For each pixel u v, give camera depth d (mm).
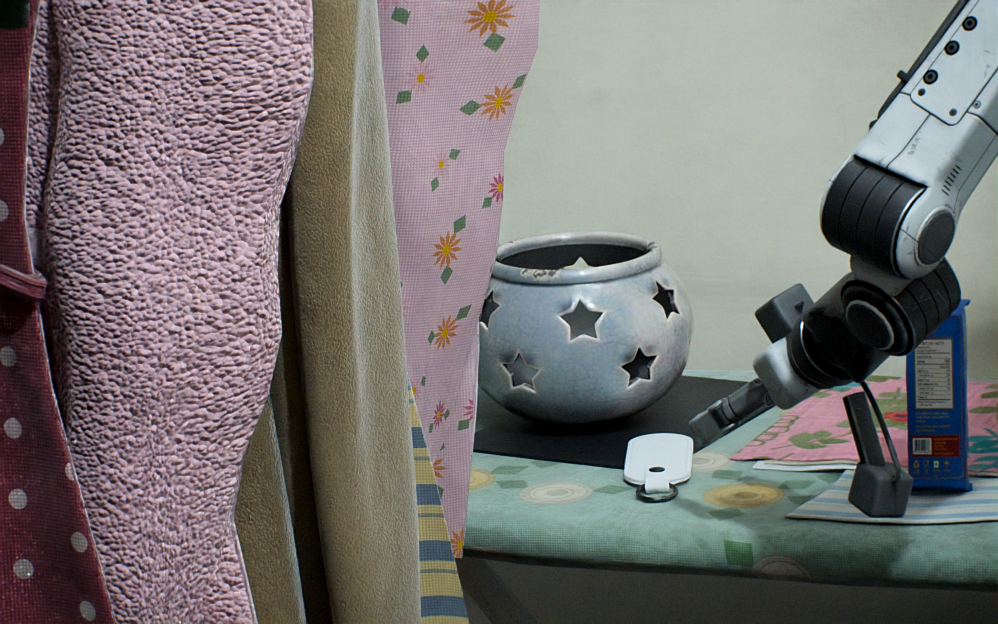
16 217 1132
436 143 1486
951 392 1669
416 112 1484
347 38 1246
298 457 1317
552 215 2091
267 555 1319
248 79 1170
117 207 1195
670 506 1707
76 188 1202
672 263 2068
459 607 1472
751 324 2059
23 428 1155
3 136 1124
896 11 1970
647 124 2051
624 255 1914
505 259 1897
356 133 1276
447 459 1542
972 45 1420
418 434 1452
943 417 1674
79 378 1220
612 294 1816
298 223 1267
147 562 1234
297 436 1313
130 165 1191
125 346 1206
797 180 2023
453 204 1492
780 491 1724
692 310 1873
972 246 1991
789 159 2021
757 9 2004
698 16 2019
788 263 2039
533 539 1697
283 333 1297
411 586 1351
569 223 2088
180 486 1228
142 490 1225
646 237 1890
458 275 1503
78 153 1199
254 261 1197
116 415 1217
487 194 1489
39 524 1164
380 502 1326
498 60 1468
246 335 1205
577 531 1687
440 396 1529
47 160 1227
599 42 2048
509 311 1824
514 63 1466
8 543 1169
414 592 1354
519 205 2098
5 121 1122
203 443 1222
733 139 2032
